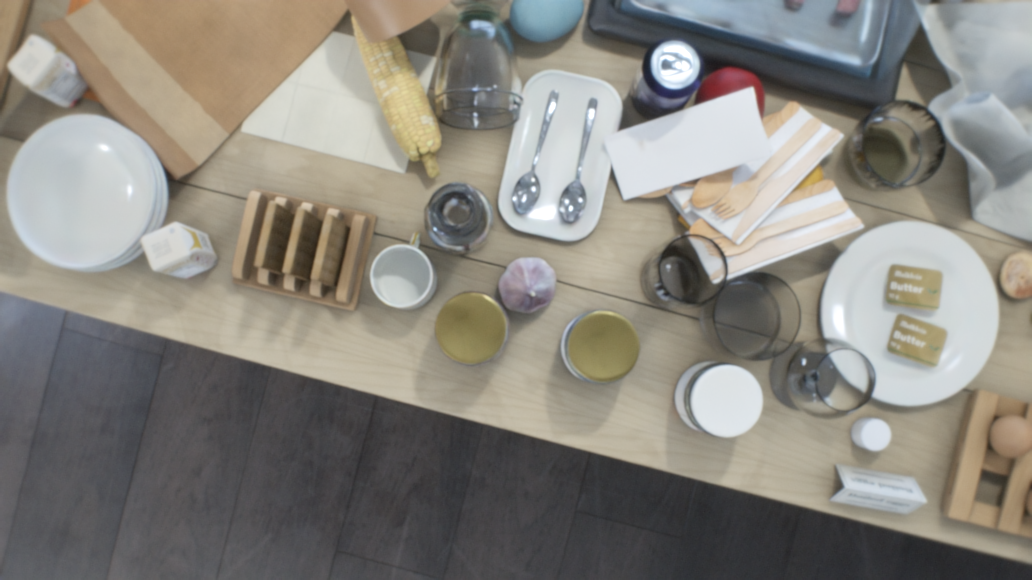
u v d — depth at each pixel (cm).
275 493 189.5
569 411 112.3
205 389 190.2
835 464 112.1
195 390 190.2
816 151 108.9
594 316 102.6
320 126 113.4
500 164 113.3
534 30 109.3
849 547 189.1
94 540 189.1
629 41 111.5
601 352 102.5
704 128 106.6
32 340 190.6
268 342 112.6
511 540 189.1
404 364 112.5
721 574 188.9
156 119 112.1
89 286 112.8
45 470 189.6
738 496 189.4
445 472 189.6
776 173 108.8
